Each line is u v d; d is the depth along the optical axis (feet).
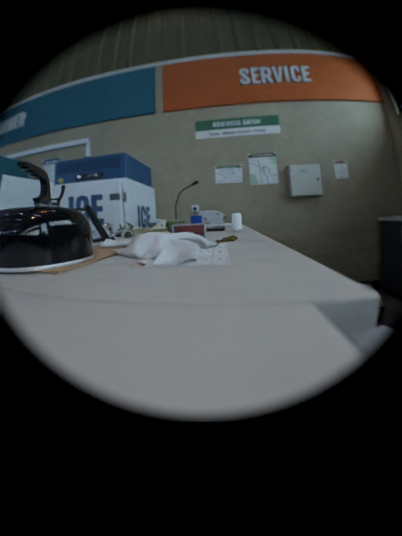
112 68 8.114
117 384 0.235
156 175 7.641
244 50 7.498
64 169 5.788
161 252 1.050
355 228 6.725
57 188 5.400
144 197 6.497
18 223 0.835
